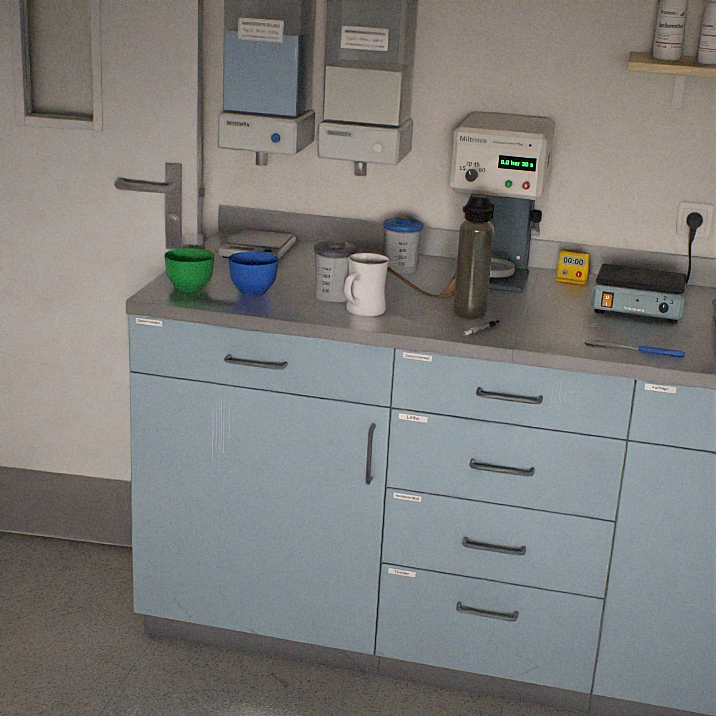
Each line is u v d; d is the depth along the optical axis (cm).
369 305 268.3
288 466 277.9
